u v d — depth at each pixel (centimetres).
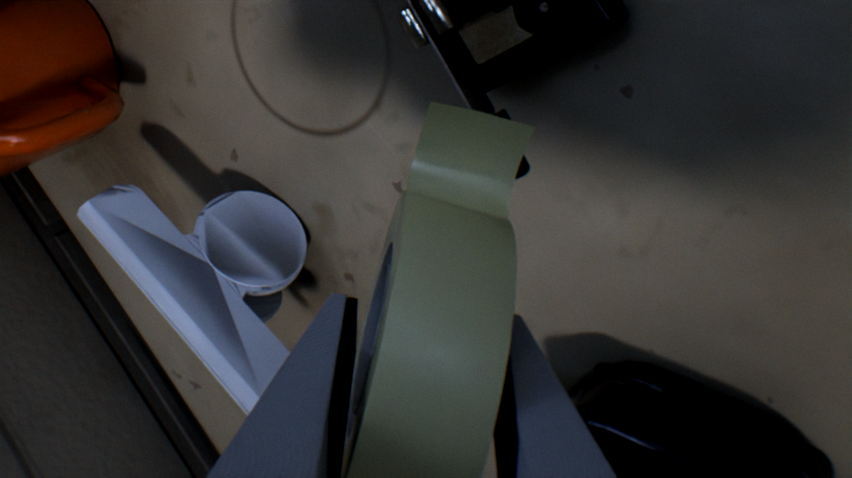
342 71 33.1
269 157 36.6
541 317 30.1
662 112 26.0
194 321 32.2
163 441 44.8
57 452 42.2
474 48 27.9
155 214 35.0
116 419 44.4
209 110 38.2
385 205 33.2
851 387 24.7
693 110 25.4
